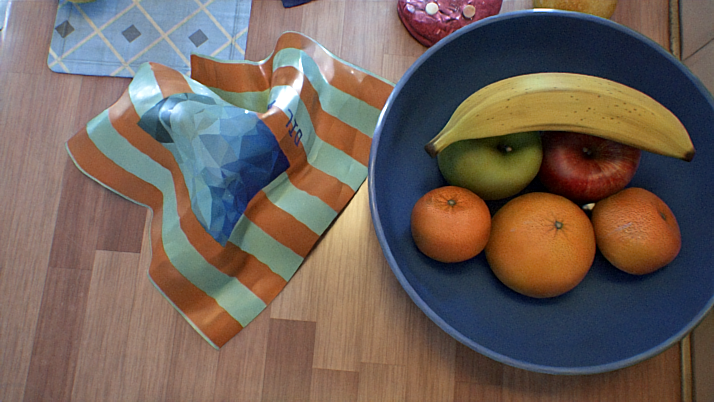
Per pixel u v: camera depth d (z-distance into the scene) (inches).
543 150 16.51
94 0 19.53
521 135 16.17
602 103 14.57
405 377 17.86
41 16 20.43
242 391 17.83
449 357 17.96
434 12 19.12
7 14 20.48
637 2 20.27
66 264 18.67
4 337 18.23
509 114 14.76
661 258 15.31
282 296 18.39
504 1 20.34
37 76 19.98
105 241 18.80
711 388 16.46
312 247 18.69
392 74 19.84
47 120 19.65
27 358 18.10
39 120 19.65
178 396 17.82
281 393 17.80
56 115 19.68
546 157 16.36
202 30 20.14
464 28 16.06
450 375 17.85
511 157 16.12
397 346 18.04
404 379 17.84
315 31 20.19
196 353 18.07
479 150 15.77
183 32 20.13
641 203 15.44
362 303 18.32
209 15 20.25
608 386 17.74
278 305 18.33
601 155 16.10
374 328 18.16
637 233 15.16
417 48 20.02
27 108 19.75
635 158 15.85
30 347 18.16
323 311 18.28
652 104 14.70
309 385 17.84
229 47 20.00
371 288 18.41
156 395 17.83
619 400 17.65
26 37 20.27
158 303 18.39
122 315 18.33
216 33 20.11
